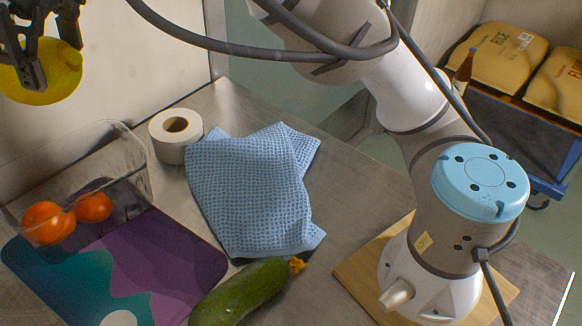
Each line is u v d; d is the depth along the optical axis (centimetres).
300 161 68.6
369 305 51.6
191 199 63.9
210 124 76.1
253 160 66.0
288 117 78.3
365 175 68.9
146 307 51.6
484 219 37.8
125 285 53.5
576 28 216.0
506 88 196.4
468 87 197.5
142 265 55.6
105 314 50.7
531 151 167.7
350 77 30.8
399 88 43.2
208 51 82.3
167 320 50.6
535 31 229.8
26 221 50.1
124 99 71.9
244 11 96.9
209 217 59.6
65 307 51.1
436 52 207.1
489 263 58.1
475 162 40.5
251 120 77.3
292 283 54.9
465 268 43.8
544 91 188.1
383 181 68.1
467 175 39.3
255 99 81.7
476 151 41.6
